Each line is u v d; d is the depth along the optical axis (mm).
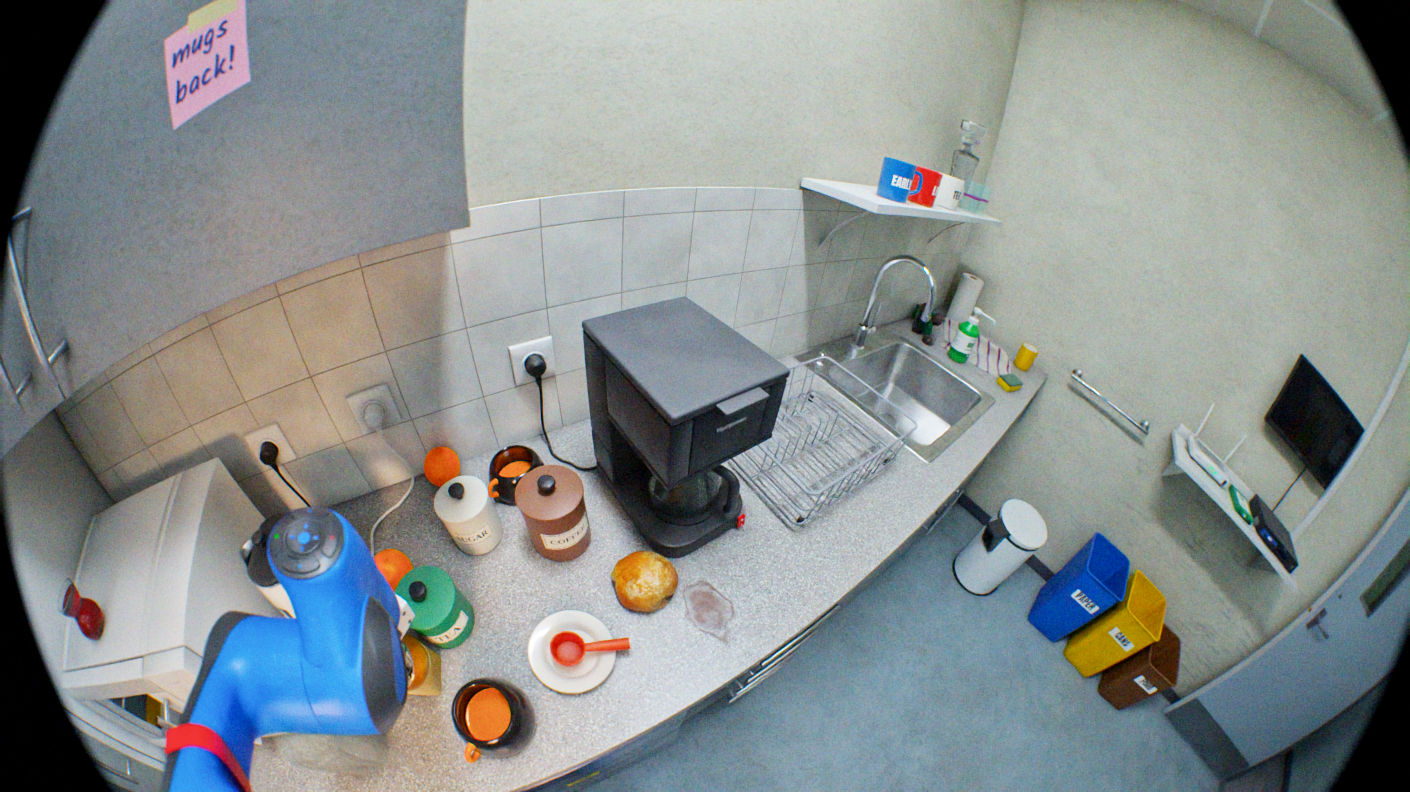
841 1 605
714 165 722
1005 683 1178
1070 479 1433
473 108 424
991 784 835
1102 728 887
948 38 817
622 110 559
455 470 667
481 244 548
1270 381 556
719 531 684
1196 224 718
